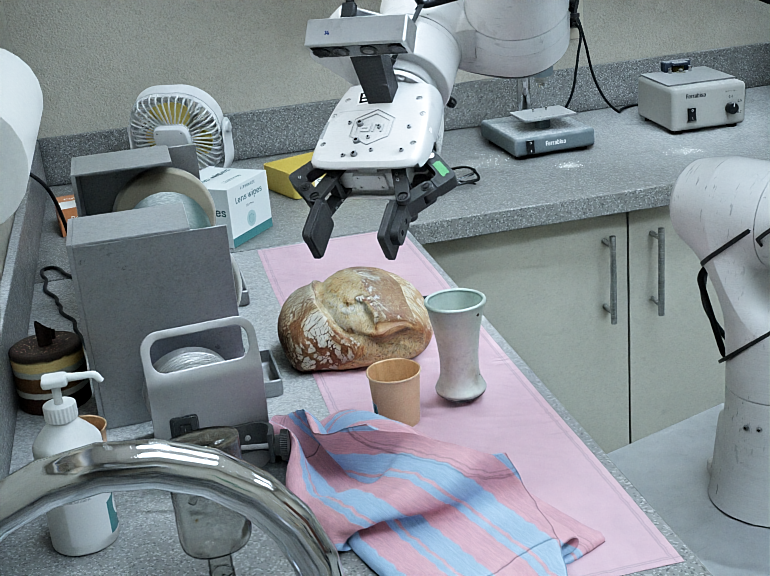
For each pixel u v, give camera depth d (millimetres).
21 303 1612
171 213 1335
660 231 2066
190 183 1619
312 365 1415
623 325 2161
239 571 1047
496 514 1061
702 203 1220
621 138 2363
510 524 1044
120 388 1323
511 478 1075
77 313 1693
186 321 1315
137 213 1346
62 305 1730
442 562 1016
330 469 1185
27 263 1771
